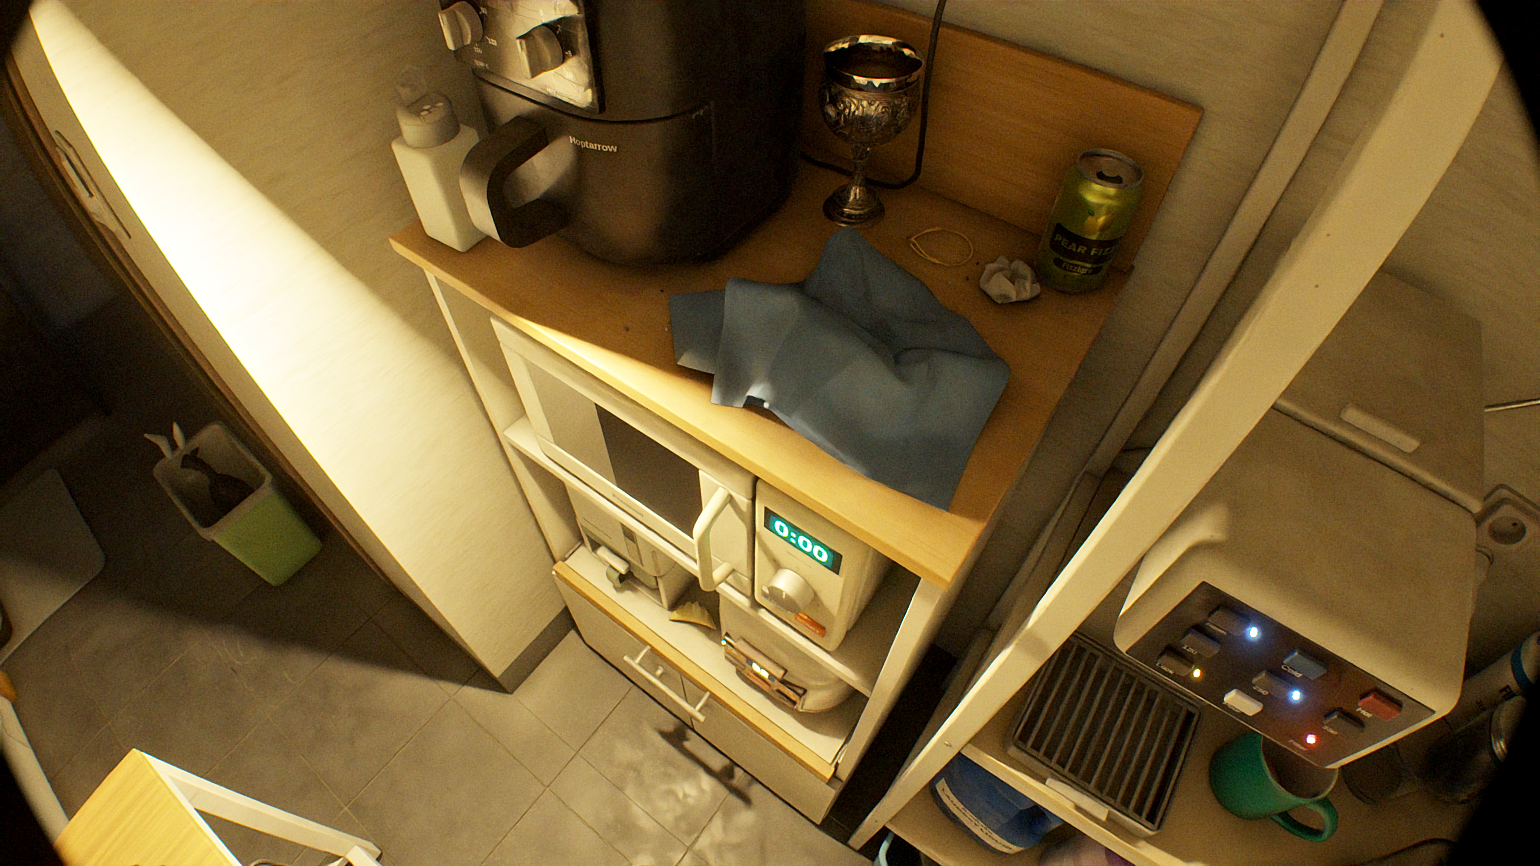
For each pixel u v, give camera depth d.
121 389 2.065
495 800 1.383
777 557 0.685
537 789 1.399
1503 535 0.593
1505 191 0.445
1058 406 0.812
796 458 0.538
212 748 1.416
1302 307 0.235
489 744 1.453
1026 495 1.016
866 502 0.514
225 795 0.885
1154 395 0.735
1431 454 0.399
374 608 1.639
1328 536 0.365
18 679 1.464
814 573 0.657
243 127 0.587
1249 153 0.564
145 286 0.899
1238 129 0.557
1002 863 1.005
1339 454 0.400
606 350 0.608
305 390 0.771
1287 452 0.401
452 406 0.978
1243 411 0.276
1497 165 0.439
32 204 1.958
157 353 2.163
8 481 1.835
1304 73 0.499
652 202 0.583
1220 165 0.585
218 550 1.723
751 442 0.547
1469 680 0.631
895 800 0.935
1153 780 0.634
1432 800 0.599
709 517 0.649
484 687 1.529
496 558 1.237
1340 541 0.363
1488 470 0.577
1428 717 0.317
